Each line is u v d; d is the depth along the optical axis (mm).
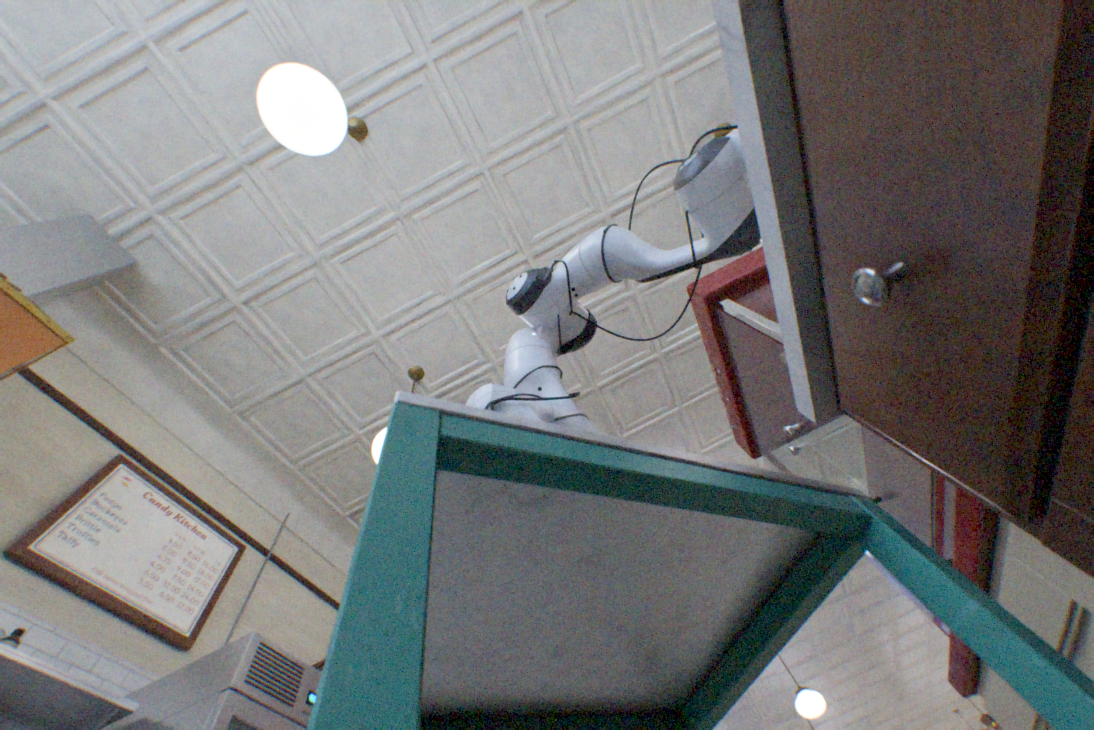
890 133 281
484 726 477
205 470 2992
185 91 2299
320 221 2710
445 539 357
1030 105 209
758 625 493
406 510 208
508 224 2932
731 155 687
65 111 2258
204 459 3015
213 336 2897
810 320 478
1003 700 601
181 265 2676
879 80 270
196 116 2368
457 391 3419
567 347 965
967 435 346
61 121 2273
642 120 2806
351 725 127
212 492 2958
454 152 2682
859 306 387
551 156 2799
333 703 130
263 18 2242
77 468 2292
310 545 3528
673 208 3104
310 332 3004
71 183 2395
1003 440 317
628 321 3443
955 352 317
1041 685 287
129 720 1826
